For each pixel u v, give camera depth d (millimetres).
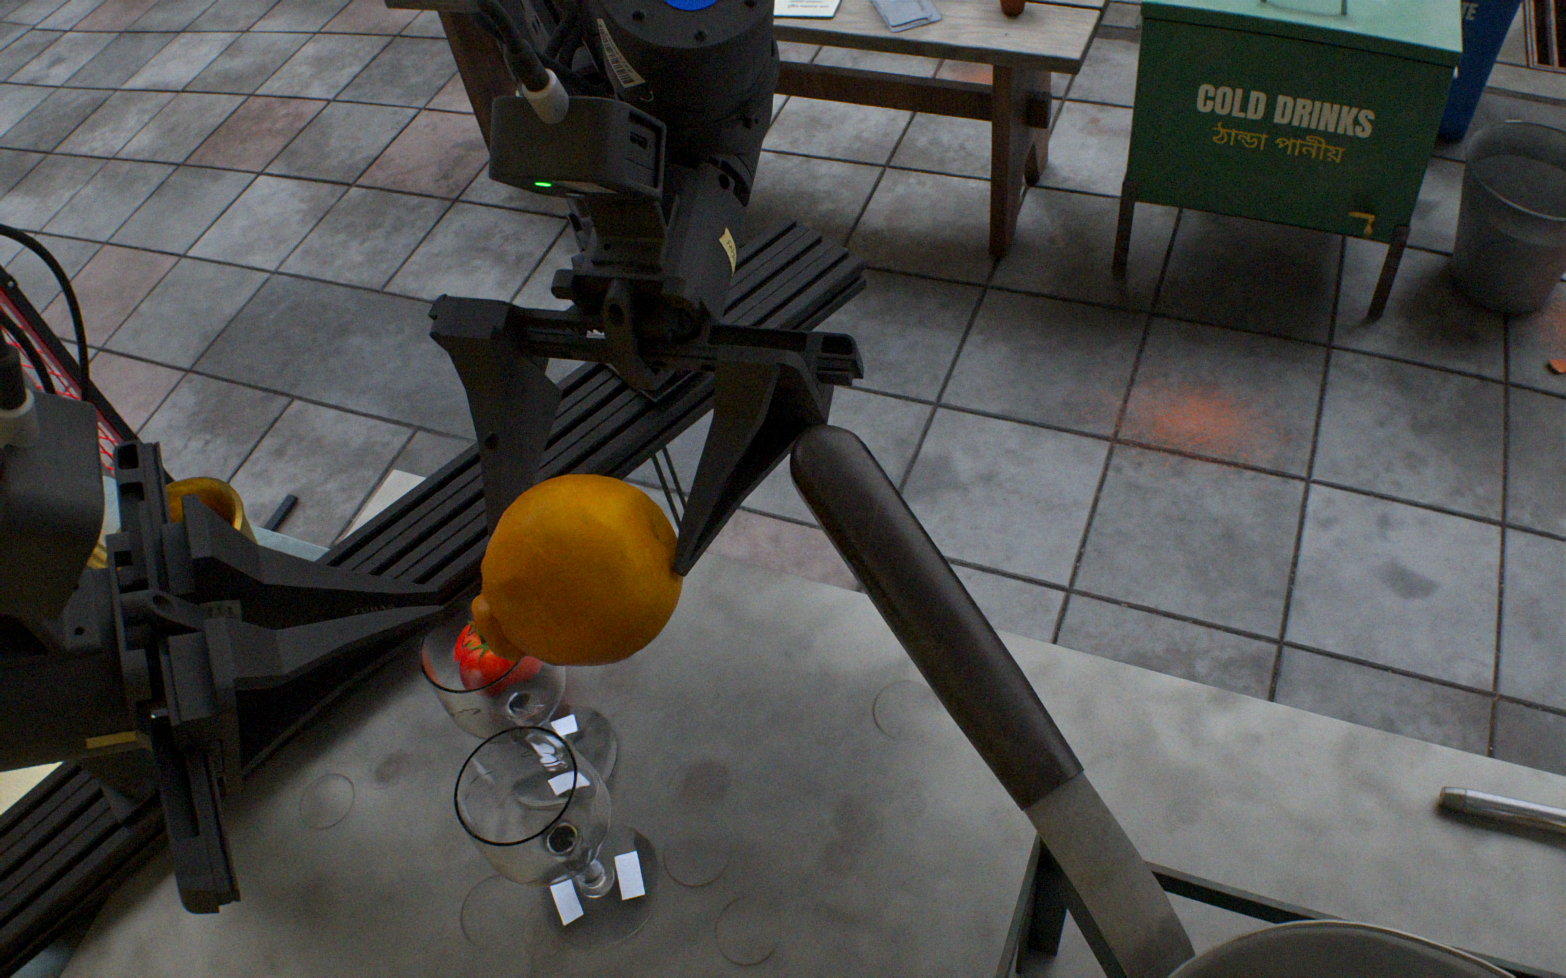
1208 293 1954
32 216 2712
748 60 379
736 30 363
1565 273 1878
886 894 600
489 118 2352
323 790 683
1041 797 331
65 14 3489
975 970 571
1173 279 1985
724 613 720
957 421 1859
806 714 670
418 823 662
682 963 593
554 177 340
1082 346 1920
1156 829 601
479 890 632
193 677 311
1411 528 1621
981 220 2149
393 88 2755
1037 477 1768
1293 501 1677
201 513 340
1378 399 1768
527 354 431
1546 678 1448
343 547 757
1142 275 2003
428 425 2023
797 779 646
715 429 391
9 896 630
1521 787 581
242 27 3136
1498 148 1803
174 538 350
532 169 341
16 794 728
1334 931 307
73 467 259
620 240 406
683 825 639
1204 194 1819
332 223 2441
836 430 379
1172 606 1601
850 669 684
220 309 2320
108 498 949
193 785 310
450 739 693
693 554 397
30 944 628
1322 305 1904
